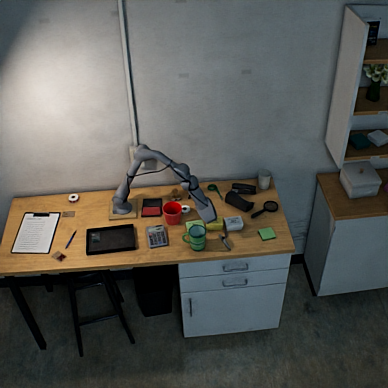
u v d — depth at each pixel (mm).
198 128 2664
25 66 2298
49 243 2542
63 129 2570
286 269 2624
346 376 2833
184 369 2906
